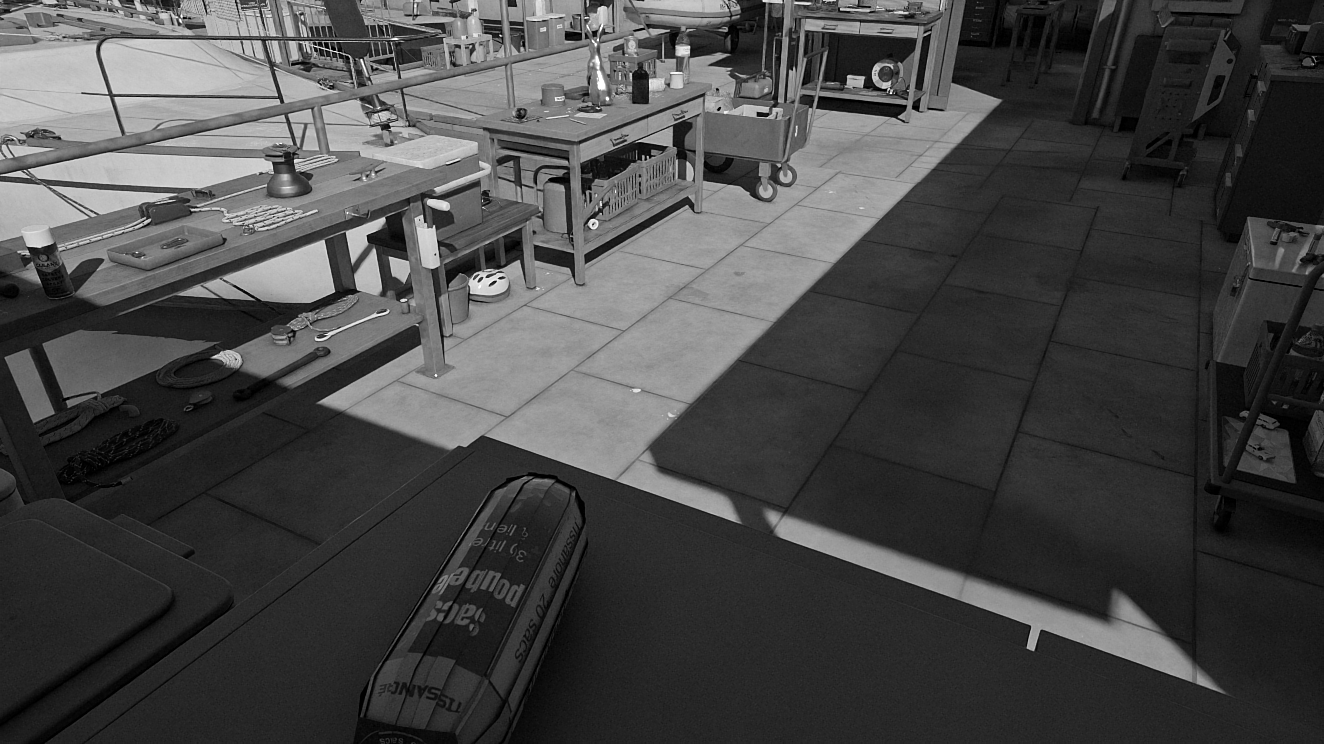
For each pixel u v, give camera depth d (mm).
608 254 4964
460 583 352
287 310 5894
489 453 545
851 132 7622
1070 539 2771
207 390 3003
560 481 432
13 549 1302
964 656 398
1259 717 376
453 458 534
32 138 5084
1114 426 3370
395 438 3252
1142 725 367
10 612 1190
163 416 2852
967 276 4706
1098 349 3947
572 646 401
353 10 4921
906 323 4177
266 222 2822
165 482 3003
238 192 3104
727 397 3540
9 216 5416
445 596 347
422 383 3622
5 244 2639
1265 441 2921
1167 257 4966
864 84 8389
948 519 2852
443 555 455
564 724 363
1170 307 4358
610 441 3244
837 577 447
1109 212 5678
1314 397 2993
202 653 397
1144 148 6239
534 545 382
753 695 377
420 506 492
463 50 9683
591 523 479
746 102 6088
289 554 2678
